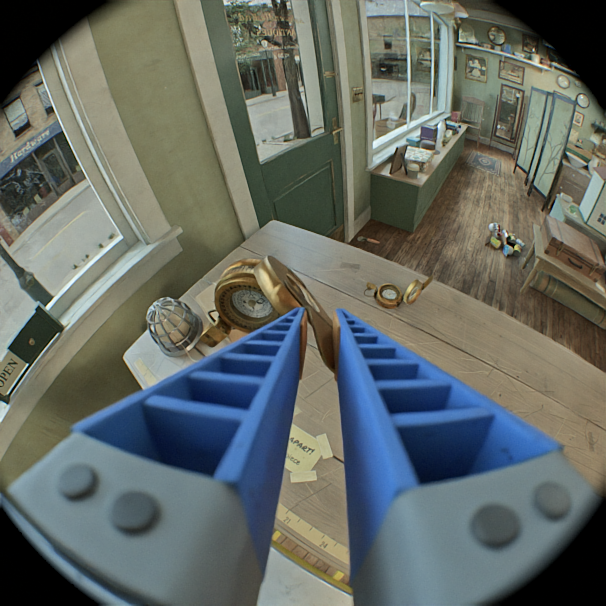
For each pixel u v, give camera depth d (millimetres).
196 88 634
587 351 1117
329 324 140
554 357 406
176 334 543
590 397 313
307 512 335
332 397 463
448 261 1870
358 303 591
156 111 581
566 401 336
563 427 306
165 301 528
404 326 535
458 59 2868
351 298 603
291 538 310
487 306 535
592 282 1011
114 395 895
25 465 506
